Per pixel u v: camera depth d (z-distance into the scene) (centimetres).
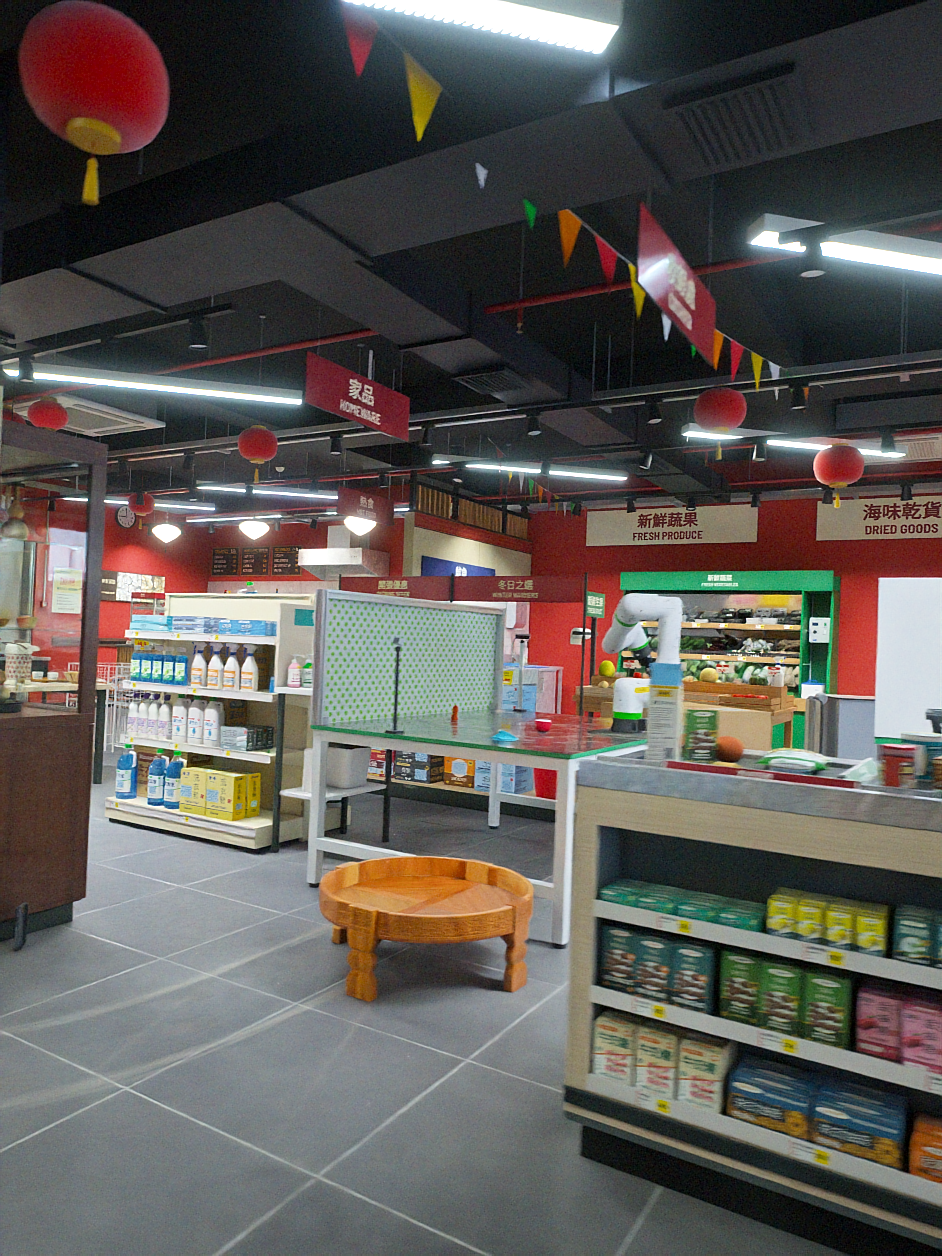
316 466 1077.8
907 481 716.6
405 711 451.6
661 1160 182.5
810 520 907.4
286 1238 162.0
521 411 548.8
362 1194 175.7
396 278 372.4
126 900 358.7
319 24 297.7
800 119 236.0
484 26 218.3
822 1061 162.4
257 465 1086.8
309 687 447.3
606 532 1023.3
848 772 180.7
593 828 187.8
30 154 387.7
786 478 833.4
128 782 499.1
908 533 858.4
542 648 1062.1
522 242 428.8
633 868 198.9
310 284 371.5
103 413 672.8
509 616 1016.7
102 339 437.2
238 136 367.0
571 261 473.5
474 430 714.6
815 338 555.7
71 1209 167.6
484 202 292.3
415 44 305.8
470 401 688.2
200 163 317.1
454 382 696.7
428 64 316.1
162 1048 233.4
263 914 347.9
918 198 394.4
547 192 284.2
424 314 400.5
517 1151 192.7
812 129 240.6
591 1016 187.9
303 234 321.1
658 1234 167.3
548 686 942.3
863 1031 163.2
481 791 580.9
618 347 606.3
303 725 473.8
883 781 174.8
